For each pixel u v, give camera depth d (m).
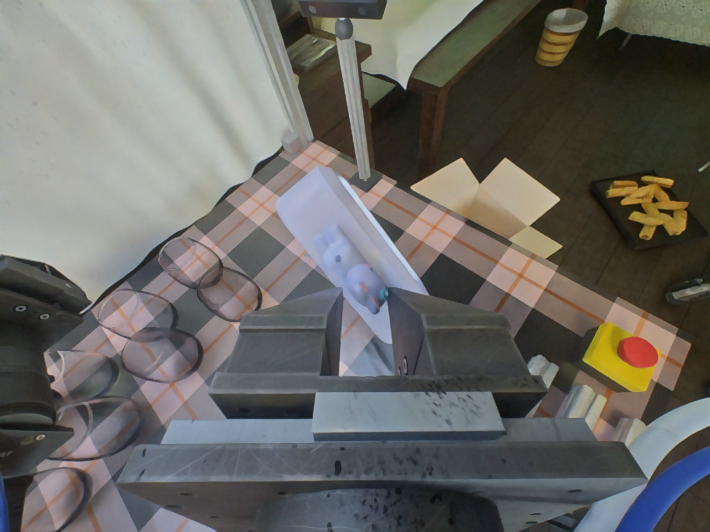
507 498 0.060
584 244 1.442
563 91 1.995
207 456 0.052
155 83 0.481
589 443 0.054
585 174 1.642
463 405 0.060
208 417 0.462
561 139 1.790
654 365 0.351
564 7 2.502
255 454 0.052
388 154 1.924
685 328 1.207
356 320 0.507
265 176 0.712
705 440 1.030
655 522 0.056
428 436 0.058
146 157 0.520
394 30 1.105
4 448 0.183
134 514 0.413
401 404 0.060
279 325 0.078
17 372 0.200
